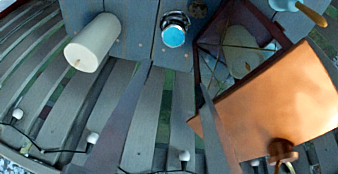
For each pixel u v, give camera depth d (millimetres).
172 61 429
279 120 131
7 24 600
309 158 414
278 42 124
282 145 138
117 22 328
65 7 307
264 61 135
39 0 831
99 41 262
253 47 156
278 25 131
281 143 140
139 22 338
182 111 542
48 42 583
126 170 367
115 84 539
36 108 389
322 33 424
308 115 111
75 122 426
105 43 280
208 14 307
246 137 165
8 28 568
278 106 126
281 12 270
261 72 121
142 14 321
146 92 554
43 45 563
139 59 434
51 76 479
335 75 360
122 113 63
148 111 504
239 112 154
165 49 397
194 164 425
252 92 135
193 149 456
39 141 335
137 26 347
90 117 432
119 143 51
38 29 622
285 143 138
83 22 343
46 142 342
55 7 800
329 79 86
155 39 374
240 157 188
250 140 164
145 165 389
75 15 326
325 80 89
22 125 340
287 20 280
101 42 267
